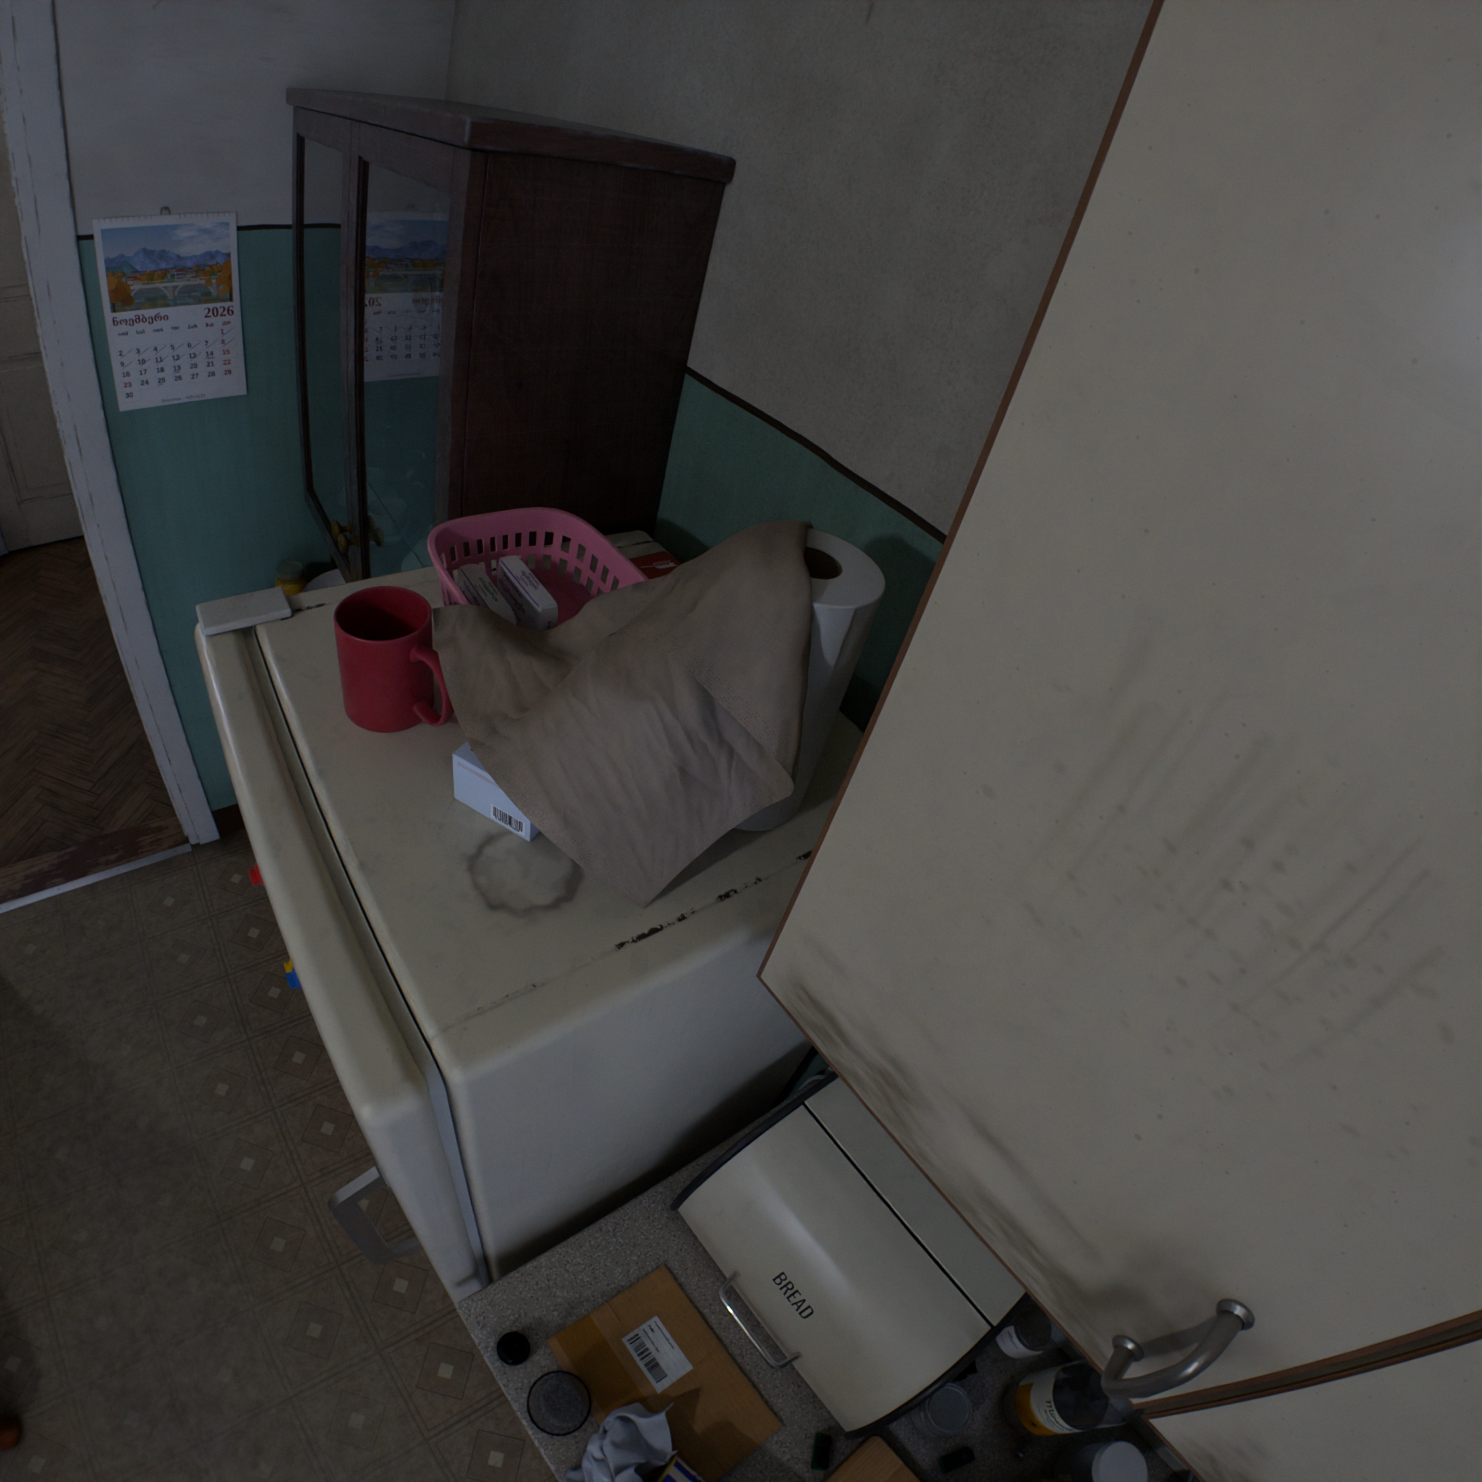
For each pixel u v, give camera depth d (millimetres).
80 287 1053
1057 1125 374
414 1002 470
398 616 646
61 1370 1008
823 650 534
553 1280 799
